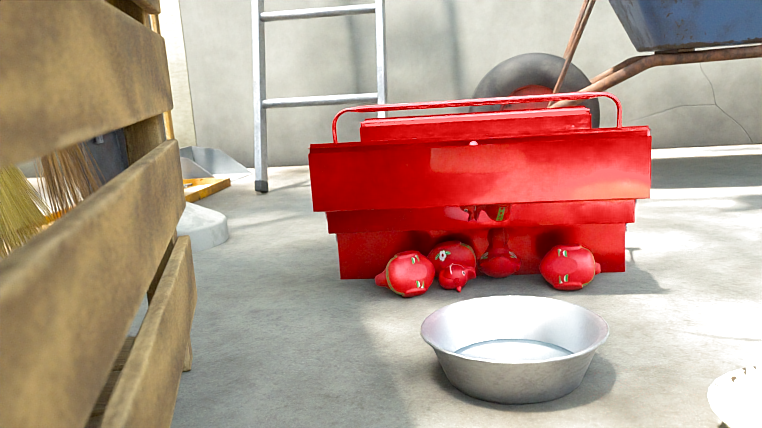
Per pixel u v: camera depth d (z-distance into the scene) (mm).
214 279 1274
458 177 1004
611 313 972
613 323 934
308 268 1306
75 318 311
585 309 822
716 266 1155
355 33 2740
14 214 1511
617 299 1027
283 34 2783
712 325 907
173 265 726
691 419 678
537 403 727
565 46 2634
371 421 712
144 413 451
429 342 749
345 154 1016
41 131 289
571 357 692
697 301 998
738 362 795
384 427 698
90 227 356
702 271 1134
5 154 244
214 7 2802
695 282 1081
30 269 258
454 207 1099
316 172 1028
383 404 747
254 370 858
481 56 2687
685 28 1730
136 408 426
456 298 1077
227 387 815
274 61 2811
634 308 985
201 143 2931
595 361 820
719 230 1387
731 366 786
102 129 411
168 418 549
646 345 857
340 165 1021
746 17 1695
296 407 753
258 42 2208
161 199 640
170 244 834
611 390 746
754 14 1688
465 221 1101
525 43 2653
